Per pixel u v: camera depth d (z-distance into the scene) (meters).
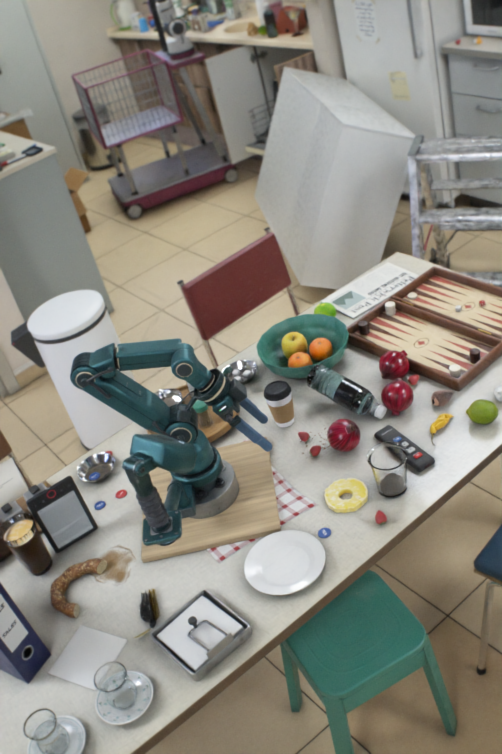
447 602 2.290
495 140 2.941
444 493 1.624
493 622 2.201
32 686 1.454
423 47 3.579
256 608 1.497
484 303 2.092
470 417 1.745
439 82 3.714
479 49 3.441
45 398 3.585
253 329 3.656
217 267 2.451
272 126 4.208
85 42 5.743
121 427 3.121
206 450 1.639
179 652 1.428
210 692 1.377
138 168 5.284
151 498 1.175
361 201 3.399
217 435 1.885
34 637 1.457
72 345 2.845
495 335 1.951
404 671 1.732
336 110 3.364
